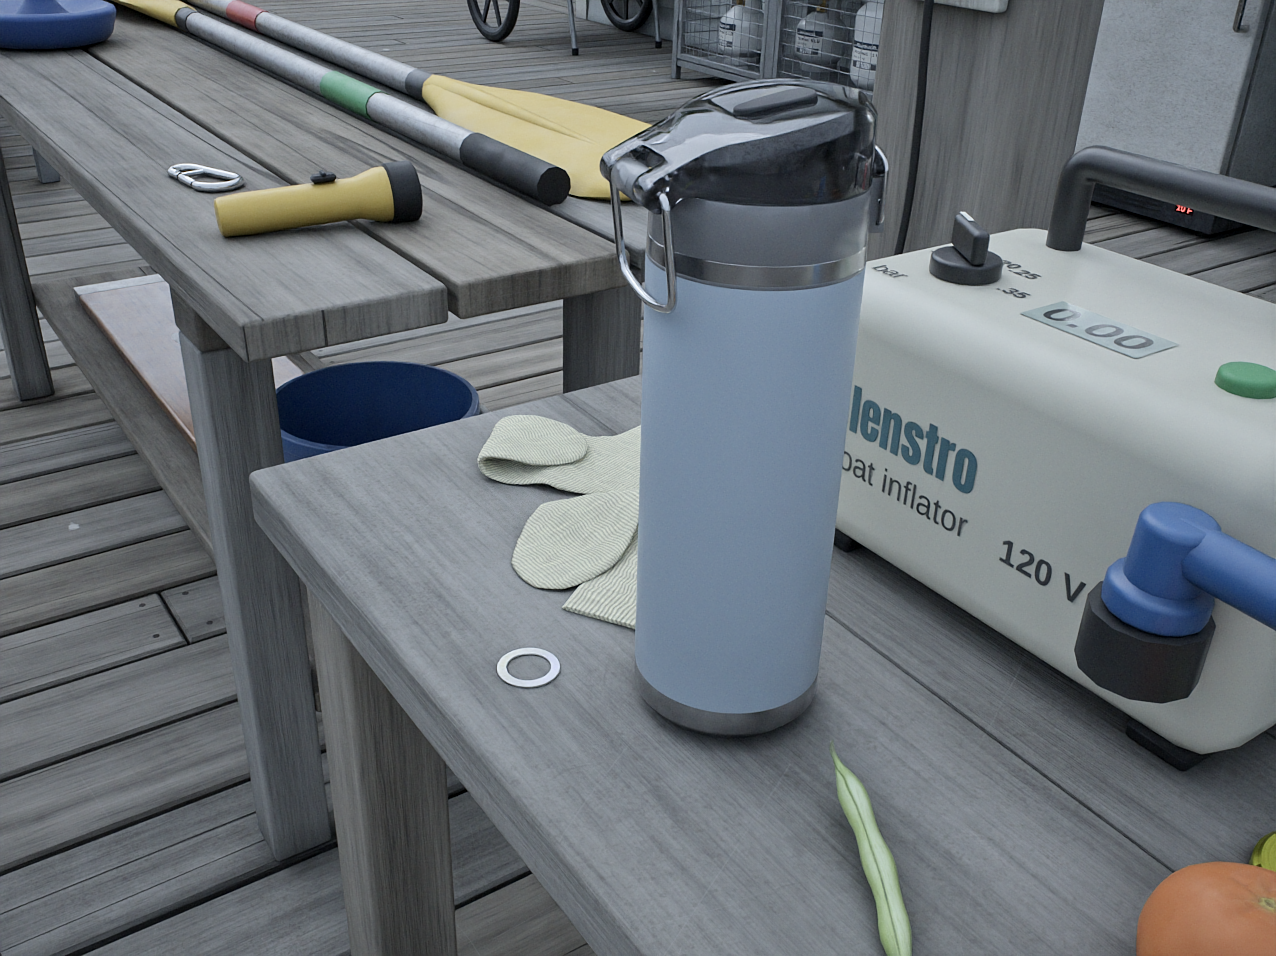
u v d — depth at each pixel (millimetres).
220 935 1175
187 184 1075
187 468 1591
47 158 1241
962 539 553
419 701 546
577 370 1247
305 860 1277
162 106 1364
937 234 853
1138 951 390
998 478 526
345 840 814
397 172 978
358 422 1424
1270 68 3094
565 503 659
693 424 438
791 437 436
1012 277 582
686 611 476
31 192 3387
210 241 946
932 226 855
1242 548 413
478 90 1312
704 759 498
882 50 853
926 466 560
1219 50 3076
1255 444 436
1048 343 510
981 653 567
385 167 982
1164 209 3348
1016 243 630
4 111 1398
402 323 866
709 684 488
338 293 852
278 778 1208
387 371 1410
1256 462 432
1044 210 817
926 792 485
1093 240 3258
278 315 813
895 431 571
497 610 587
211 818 1308
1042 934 424
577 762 494
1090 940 422
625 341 1230
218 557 1115
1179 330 526
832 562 634
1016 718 527
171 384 1767
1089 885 444
